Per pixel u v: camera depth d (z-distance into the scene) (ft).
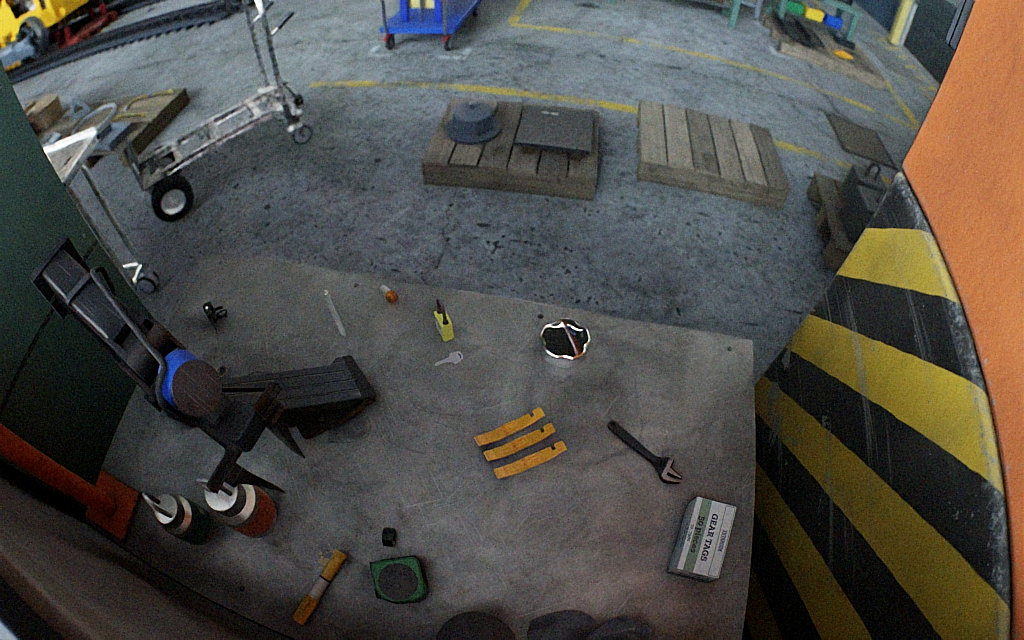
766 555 2.662
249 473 1.785
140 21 14.454
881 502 1.668
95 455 2.862
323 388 2.519
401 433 2.674
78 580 1.205
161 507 1.963
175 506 1.979
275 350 2.948
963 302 1.363
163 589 2.130
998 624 0.731
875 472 1.787
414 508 2.433
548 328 2.975
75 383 2.649
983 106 1.167
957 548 1.081
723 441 2.663
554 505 2.464
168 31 13.986
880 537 1.588
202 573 2.093
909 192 1.806
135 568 2.258
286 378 2.431
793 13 13.334
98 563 1.723
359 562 2.244
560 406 2.792
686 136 8.031
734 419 2.741
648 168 7.721
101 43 14.599
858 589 1.601
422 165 7.465
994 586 0.823
